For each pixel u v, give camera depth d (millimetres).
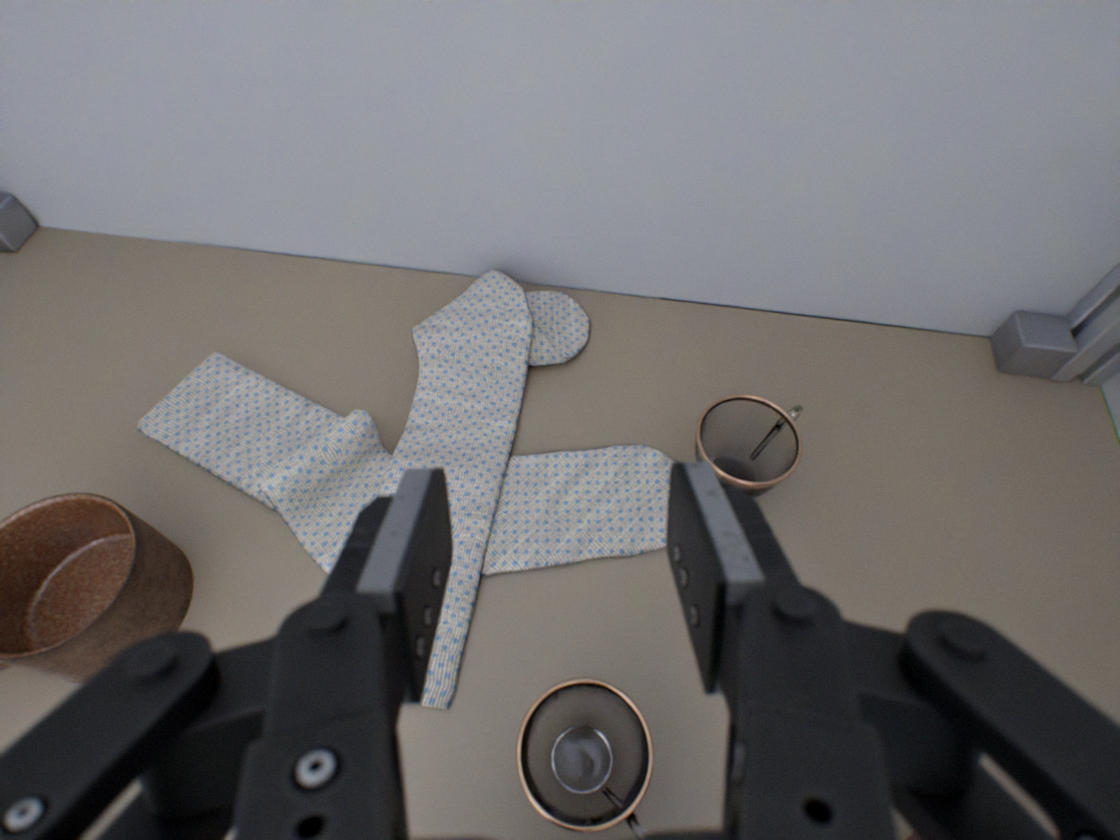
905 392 504
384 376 506
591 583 420
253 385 490
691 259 511
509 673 390
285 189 513
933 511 450
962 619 79
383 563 93
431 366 488
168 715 69
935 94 376
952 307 513
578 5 364
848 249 480
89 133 494
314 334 528
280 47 412
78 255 573
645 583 421
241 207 536
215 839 78
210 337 525
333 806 54
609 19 368
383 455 457
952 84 370
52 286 553
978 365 519
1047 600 418
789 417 421
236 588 416
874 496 456
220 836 79
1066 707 68
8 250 571
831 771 56
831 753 58
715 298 544
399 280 561
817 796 54
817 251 486
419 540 98
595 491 446
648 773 312
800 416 491
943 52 357
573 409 492
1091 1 327
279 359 514
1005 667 72
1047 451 477
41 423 480
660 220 483
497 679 388
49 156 520
